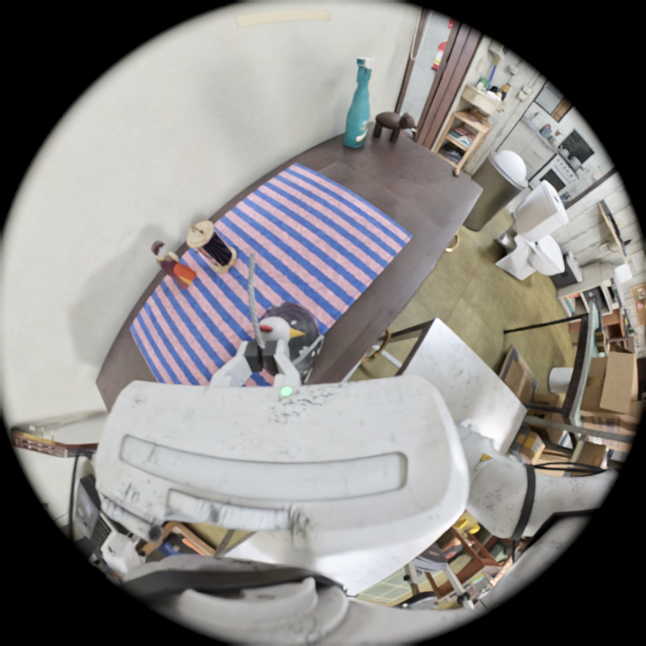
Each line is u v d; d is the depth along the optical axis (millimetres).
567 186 873
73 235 124
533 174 1293
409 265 344
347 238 348
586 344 354
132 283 300
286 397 85
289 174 383
